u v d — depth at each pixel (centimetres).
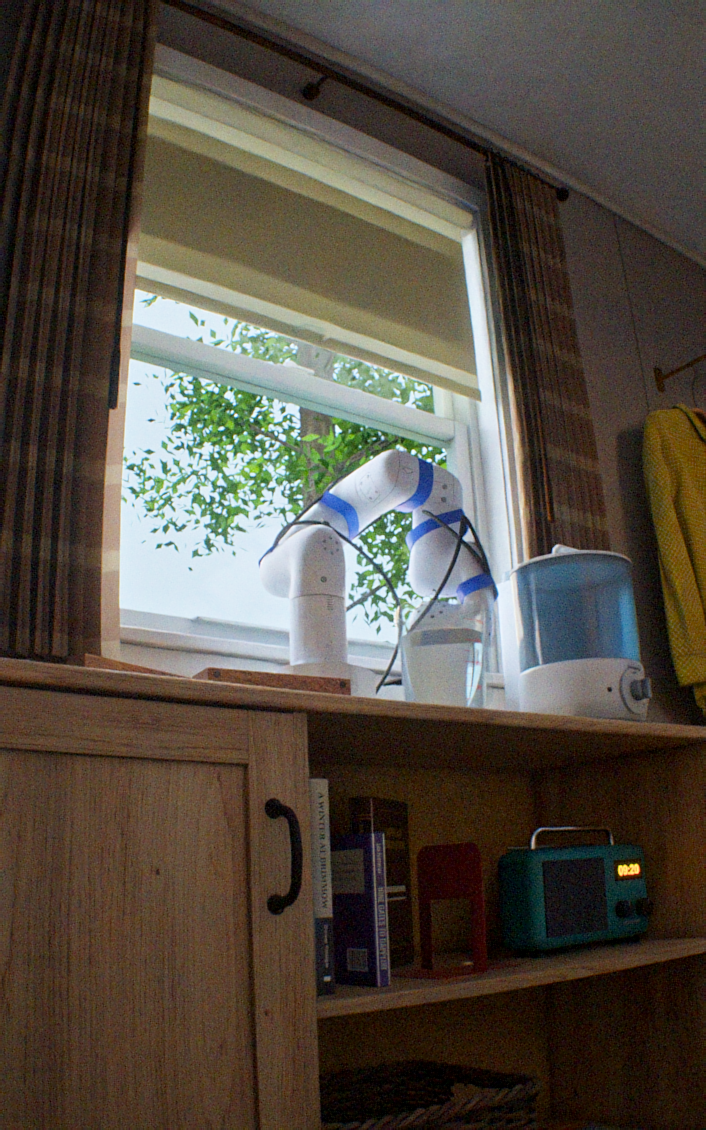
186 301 160.7
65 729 88.6
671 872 149.2
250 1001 93.2
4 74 147.2
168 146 167.9
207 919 92.9
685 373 250.6
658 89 210.2
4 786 84.5
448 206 206.1
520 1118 113.6
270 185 180.5
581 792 166.8
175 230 163.6
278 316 172.7
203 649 141.5
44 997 81.4
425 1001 105.6
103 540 130.5
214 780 97.4
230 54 179.8
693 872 145.9
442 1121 106.5
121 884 88.7
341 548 140.8
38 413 127.0
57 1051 80.7
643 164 236.9
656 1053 144.8
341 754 140.5
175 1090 86.0
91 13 149.3
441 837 160.2
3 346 129.1
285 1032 93.6
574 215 238.2
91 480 130.7
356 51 199.8
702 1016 139.6
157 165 165.1
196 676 110.7
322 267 182.7
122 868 89.2
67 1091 80.1
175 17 173.6
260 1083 90.5
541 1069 160.6
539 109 218.3
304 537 140.0
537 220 210.4
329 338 178.0
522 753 149.1
